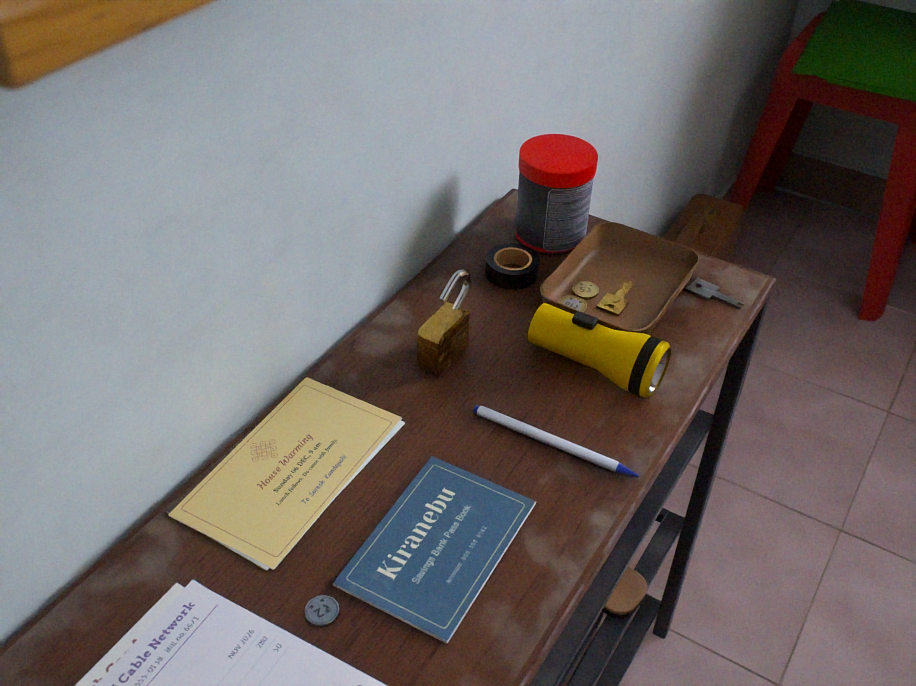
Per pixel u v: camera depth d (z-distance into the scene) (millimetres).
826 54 1726
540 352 848
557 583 666
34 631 628
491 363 835
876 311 1868
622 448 763
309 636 630
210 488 718
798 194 2237
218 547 681
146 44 551
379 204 840
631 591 1082
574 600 656
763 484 1556
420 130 855
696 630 1349
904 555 1457
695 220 1596
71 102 522
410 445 760
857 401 1709
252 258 711
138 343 638
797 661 1318
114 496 676
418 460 748
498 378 821
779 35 1961
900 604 1392
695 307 902
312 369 824
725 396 1034
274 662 611
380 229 858
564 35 1047
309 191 743
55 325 570
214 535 686
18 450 582
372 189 821
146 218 602
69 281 567
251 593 653
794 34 2042
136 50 547
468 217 1007
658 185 1596
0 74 257
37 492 609
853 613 1378
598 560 682
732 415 1051
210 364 715
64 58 269
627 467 748
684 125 1598
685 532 1188
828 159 2150
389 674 611
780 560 1444
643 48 1283
